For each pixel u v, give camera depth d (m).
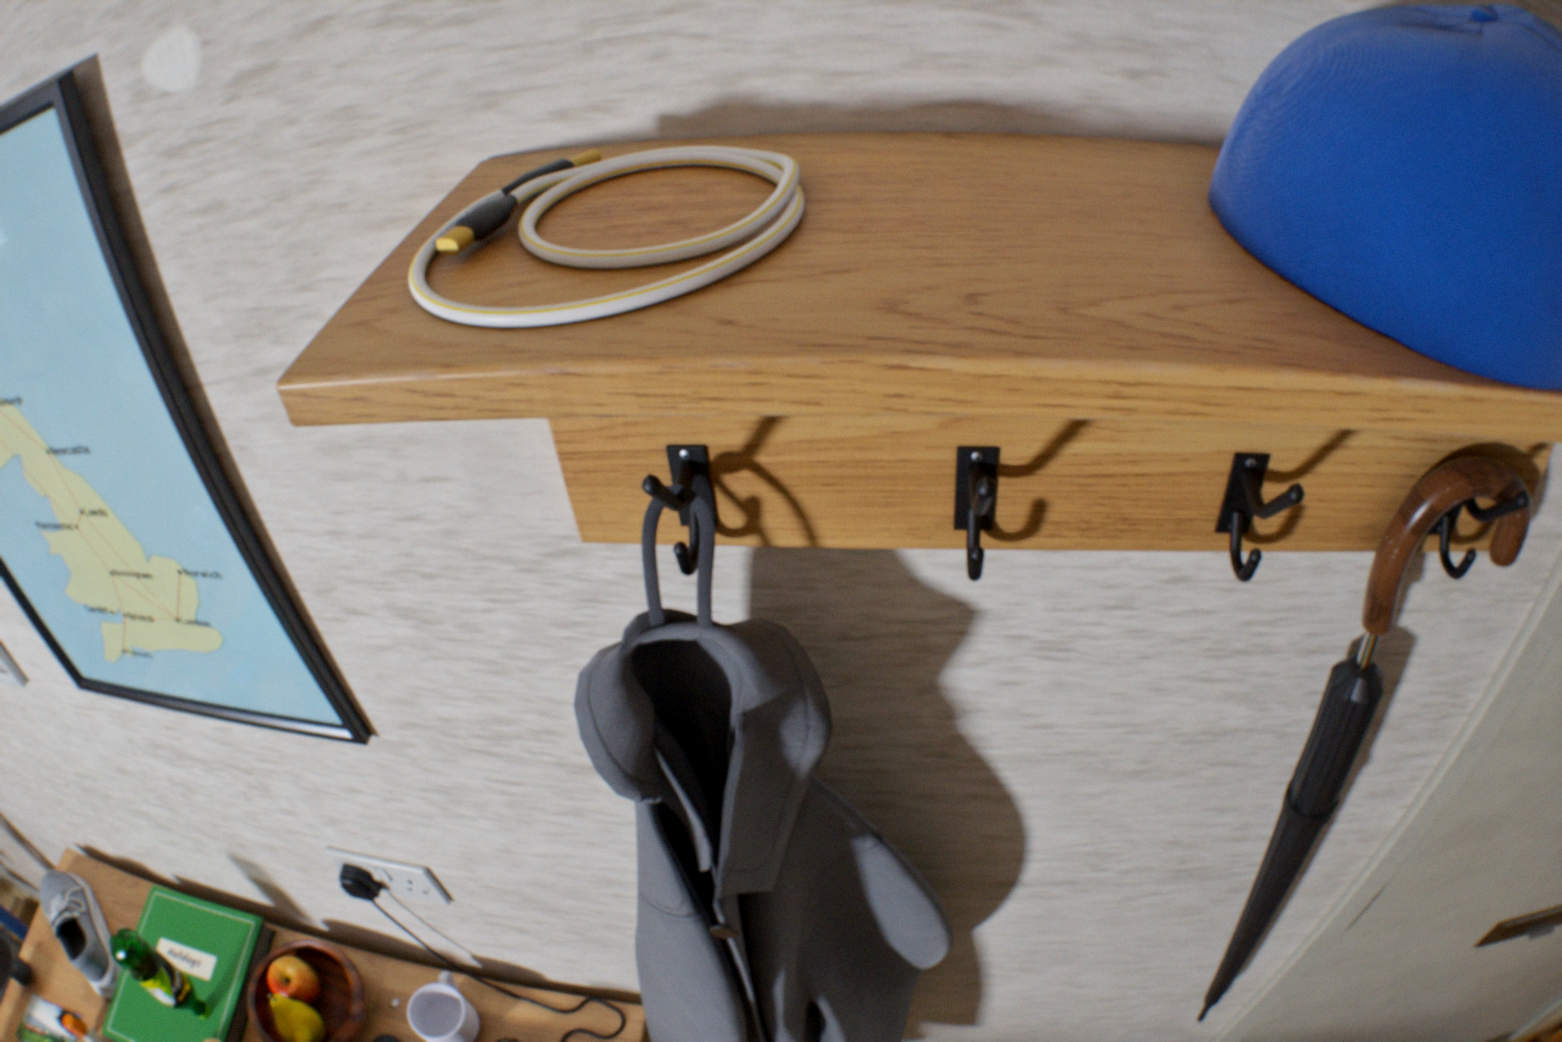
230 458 0.590
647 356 0.268
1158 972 0.976
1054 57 0.373
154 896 1.183
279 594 0.662
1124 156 0.371
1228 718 0.649
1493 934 0.926
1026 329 0.264
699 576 0.501
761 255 0.307
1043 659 0.625
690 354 0.267
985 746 0.694
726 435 0.509
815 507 0.535
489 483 0.577
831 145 0.393
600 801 0.810
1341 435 0.457
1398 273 0.240
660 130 0.419
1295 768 0.636
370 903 1.094
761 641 0.519
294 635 0.685
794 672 0.530
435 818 0.885
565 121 0.419
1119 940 0.914
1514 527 0.441
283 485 0.600
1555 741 0.645
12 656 0.868
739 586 0.610
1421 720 0.636
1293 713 0.640
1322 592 0.558
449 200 0.392
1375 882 0.790
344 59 0.399
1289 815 0.646
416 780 0.838
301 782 0.891
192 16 0.378
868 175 0.362
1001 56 0.377
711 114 0.412
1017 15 0.363
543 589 0.634
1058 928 0.898
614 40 0.390
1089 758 0.694
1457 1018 1.203
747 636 0.514
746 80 0.399
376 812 0.902
